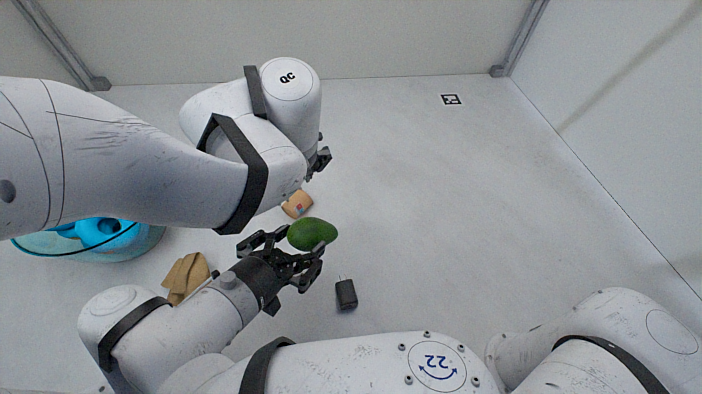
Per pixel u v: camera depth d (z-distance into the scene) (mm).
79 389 506
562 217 764
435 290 632
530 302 623
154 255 662
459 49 1113
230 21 945
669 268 684
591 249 708
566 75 930
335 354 194
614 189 805
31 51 858
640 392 238
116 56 991
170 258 659
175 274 616
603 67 811
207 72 1069
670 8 656
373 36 1035
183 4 894
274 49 1031
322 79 1142
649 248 715
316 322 584
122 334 291
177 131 925
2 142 126
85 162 153
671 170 674
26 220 142
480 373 183
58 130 144
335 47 1050
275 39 1005
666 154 681
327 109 1023
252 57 1044
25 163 132
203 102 274
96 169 158
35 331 560
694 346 287
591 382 241
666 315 306
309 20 969
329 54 1068
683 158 651
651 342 293
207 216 215
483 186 823
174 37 964
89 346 303
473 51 1126
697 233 637
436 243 704
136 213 193
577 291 642
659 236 708
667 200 686
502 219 754
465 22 1035
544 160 896
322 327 578
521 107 1066
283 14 946
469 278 652
